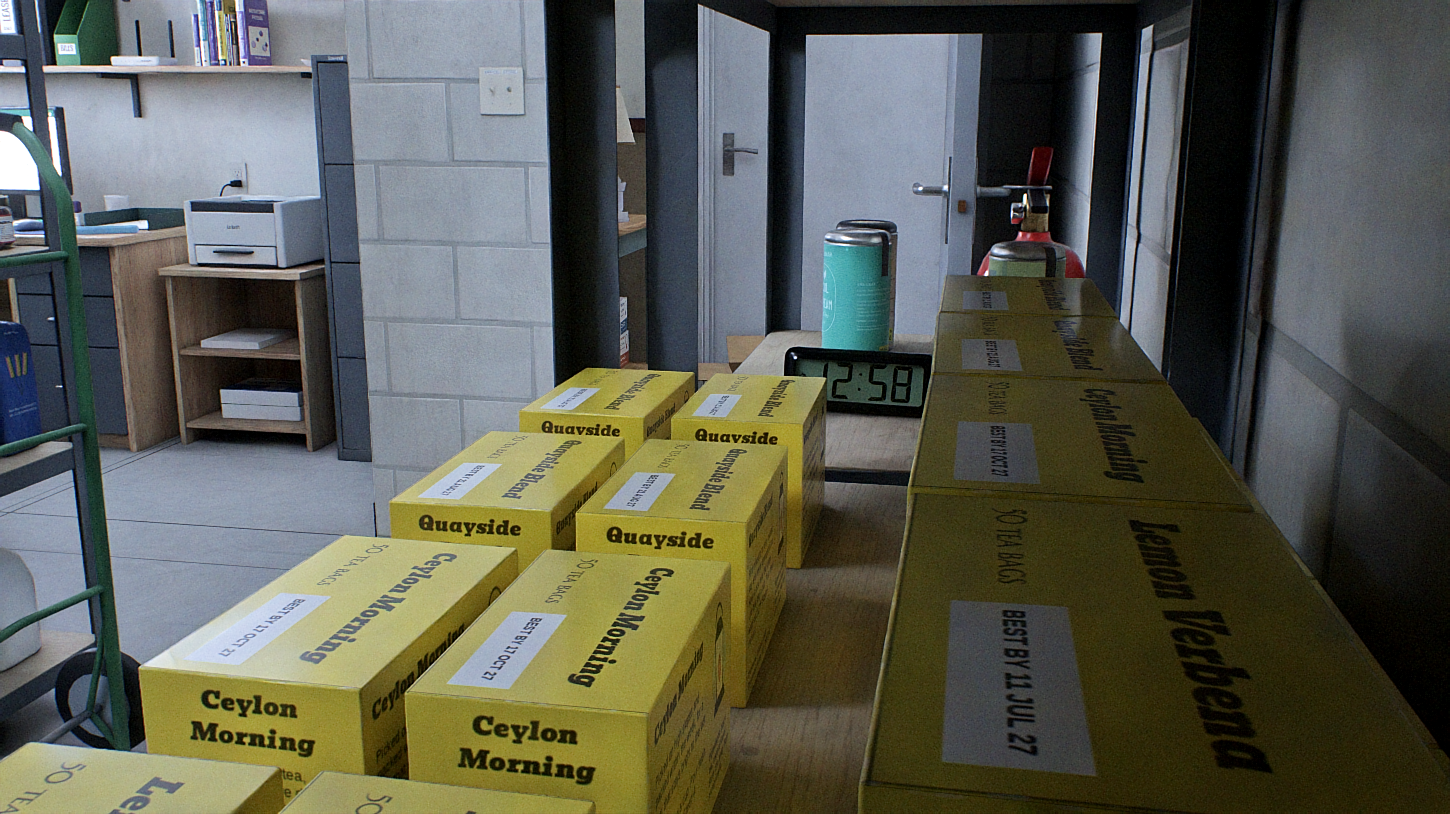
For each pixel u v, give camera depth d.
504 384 3.348
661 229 0.910
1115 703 0.182
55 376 4.368
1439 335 0.504
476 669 0.392
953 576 0.232
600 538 0.546
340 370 4.212
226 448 4.433
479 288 3.300
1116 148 1.407
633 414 0.722
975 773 0.164
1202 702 0.183
